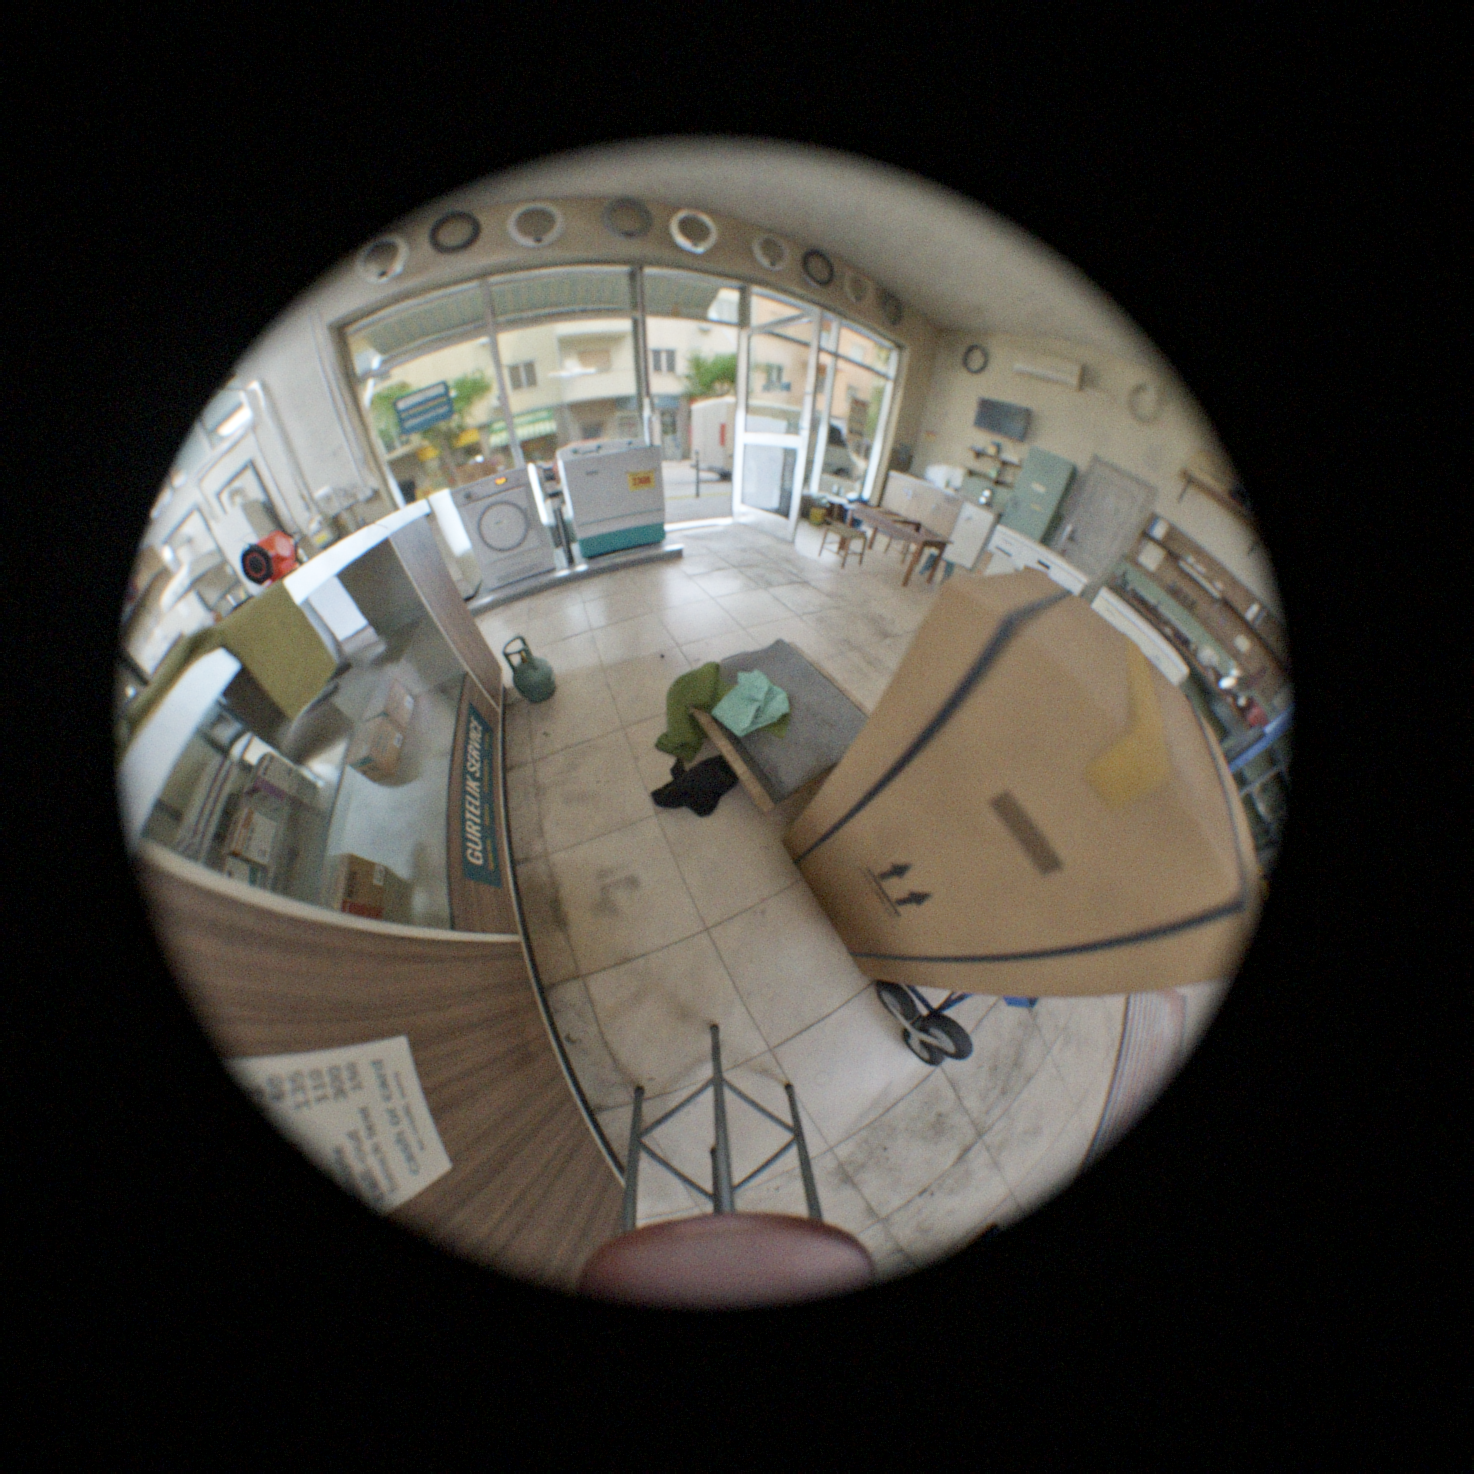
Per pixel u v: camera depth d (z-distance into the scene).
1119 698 0.114
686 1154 0.298
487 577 1.798
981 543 2.399
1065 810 0.153
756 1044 0.514
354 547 0.319
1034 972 0.166
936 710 0.284
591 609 1.775
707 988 0.620
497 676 1.176
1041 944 0.165
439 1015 0.241
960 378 1.553
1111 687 0.123
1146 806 0.079
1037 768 0.179
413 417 1.014
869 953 0.544
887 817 0.408
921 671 0.290
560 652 1.497
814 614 1.720
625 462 1.645
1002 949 0.217
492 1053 0.275
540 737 1.143
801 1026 0.537
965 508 2.361
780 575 2.077
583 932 0.705
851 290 0.936
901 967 0.434
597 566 2.055
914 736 0.326
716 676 1.070
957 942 0.294
